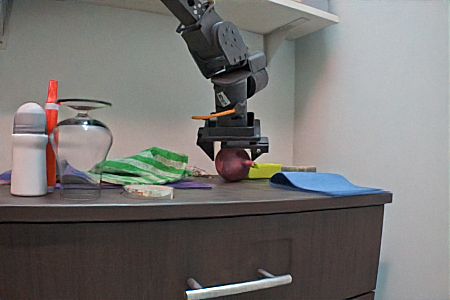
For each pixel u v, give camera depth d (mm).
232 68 592
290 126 977
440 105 575
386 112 692
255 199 430
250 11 762
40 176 363
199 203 389
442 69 568
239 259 428
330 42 845
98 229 351
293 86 978
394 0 658
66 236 335
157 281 381
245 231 431
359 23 754
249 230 433
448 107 560
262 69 635
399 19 651
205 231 406
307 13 750
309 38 919
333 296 508
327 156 856
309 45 920
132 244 368
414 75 626
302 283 477
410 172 636
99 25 733
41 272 323
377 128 714
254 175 748
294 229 465
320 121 882
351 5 773
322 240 490
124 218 351
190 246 398
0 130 649
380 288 683
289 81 971
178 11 515
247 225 432
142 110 789
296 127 971
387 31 682
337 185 587
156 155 605
